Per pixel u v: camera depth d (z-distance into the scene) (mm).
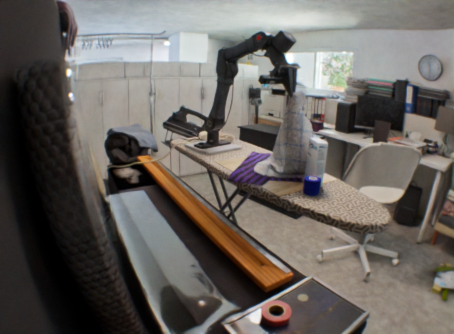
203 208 926
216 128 1287
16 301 114
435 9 1653
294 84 928
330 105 3284
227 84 1183
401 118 2404
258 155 1232
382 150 1351
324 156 862
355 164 1535
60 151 194
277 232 2200
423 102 2311
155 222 892
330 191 859
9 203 138
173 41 4579
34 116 174
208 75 3236
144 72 2785
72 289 347
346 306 512
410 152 1307
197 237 822
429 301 1262
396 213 2264
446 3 1522
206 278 640
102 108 2630
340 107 2660
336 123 2738
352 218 678
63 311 226
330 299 540
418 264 1637
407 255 1771
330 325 463
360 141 2334
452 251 1728
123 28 3616
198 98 3221
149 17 3078
